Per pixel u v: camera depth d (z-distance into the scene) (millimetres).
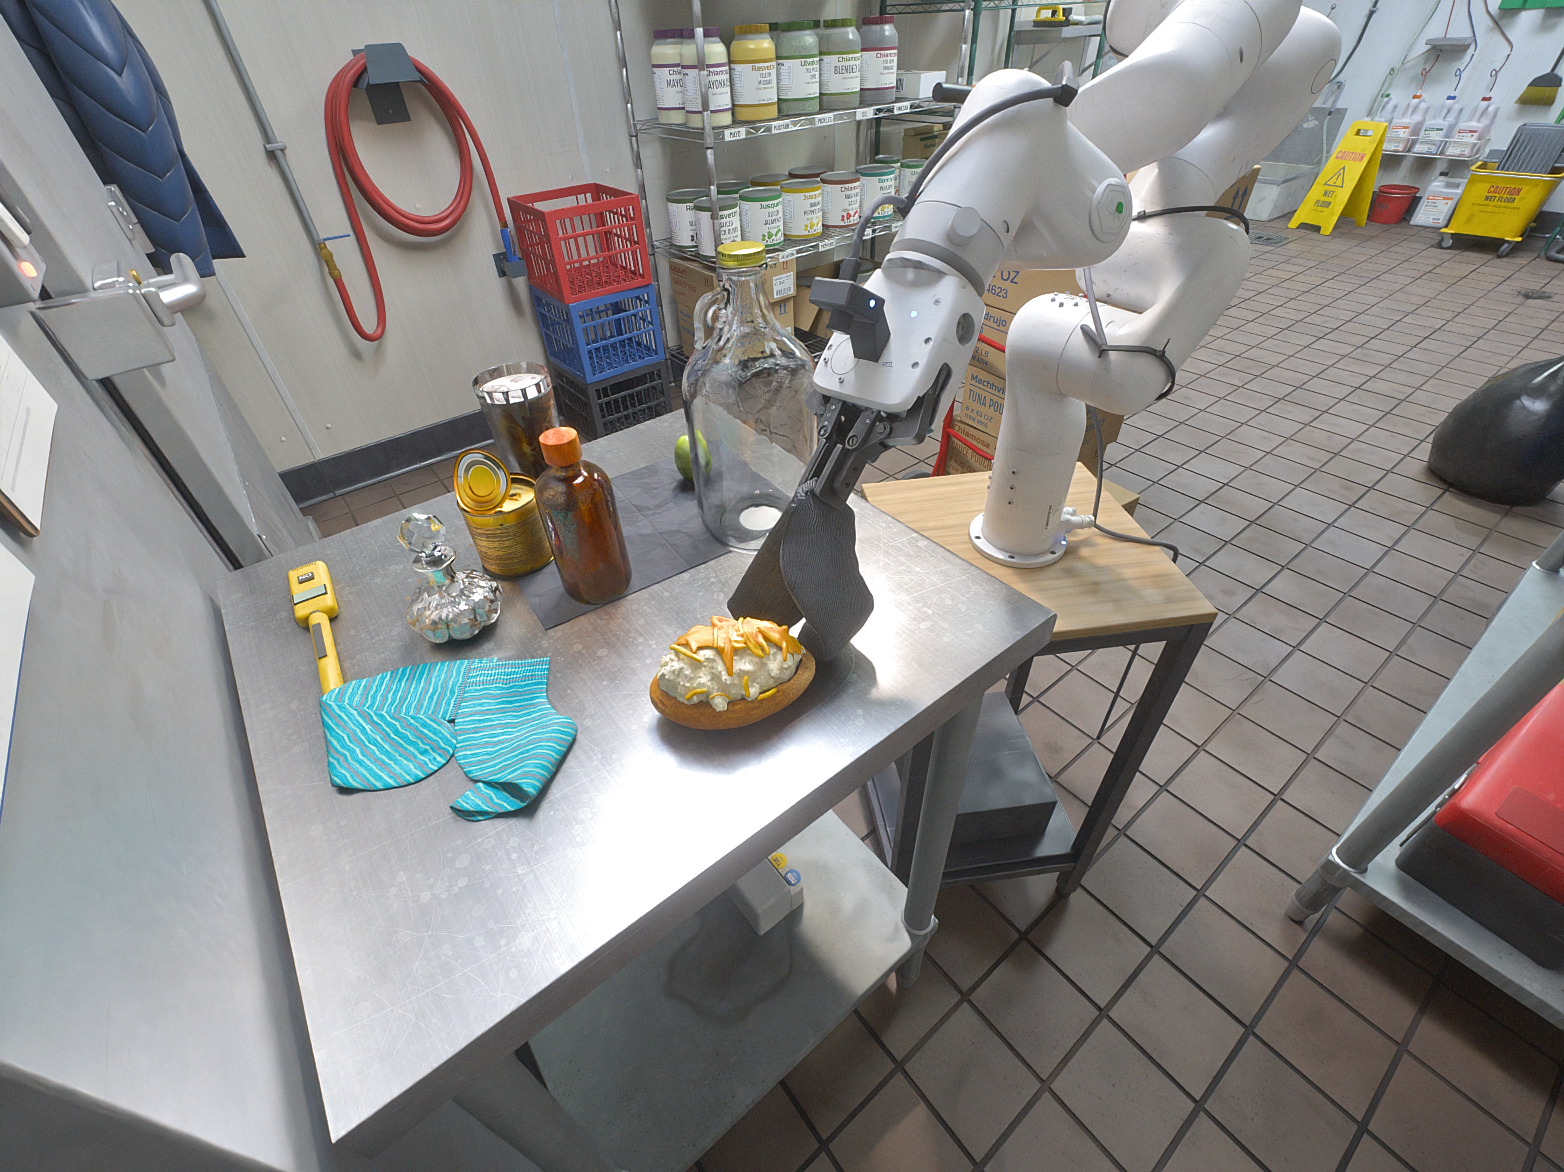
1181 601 807
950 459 2005
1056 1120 1006
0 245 504
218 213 1740
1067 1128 999
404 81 2043
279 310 2126
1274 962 1156
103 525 510
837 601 508
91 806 311
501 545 643
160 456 758
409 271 2289
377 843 457
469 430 2661
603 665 574
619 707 538
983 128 450
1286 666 1655
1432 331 3165
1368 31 4412
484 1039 372
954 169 455
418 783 492
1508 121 4116
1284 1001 1111
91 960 260
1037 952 1188
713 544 697
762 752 499
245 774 526
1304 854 1296
